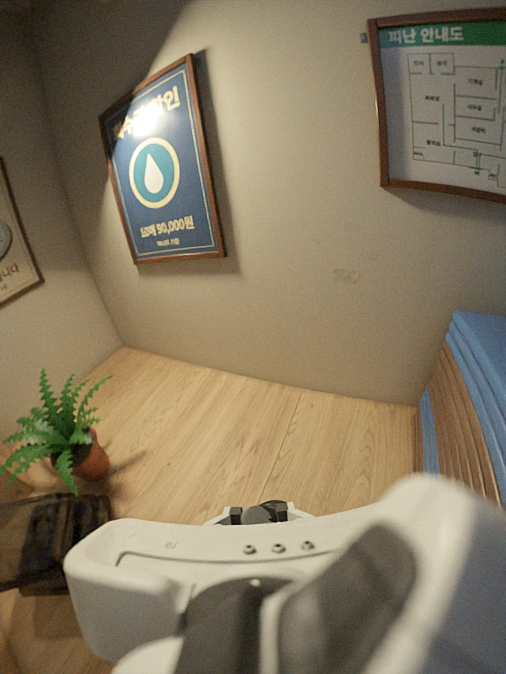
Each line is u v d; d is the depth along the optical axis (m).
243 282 0.616
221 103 0.357
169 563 0.075
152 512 0.442
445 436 0.323
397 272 0.433
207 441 0.622
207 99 0.358
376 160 0.327
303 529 0.101
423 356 0.507
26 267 0.618
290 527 0.105
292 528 0.104
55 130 0.519
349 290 0.507
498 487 0.150
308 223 0.459
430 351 0.490
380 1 0.138
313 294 0.552
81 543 0.069
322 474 0.495
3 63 0.264
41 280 0.683
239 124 0.378
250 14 0.210
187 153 0.448
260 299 0.626
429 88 0.199
